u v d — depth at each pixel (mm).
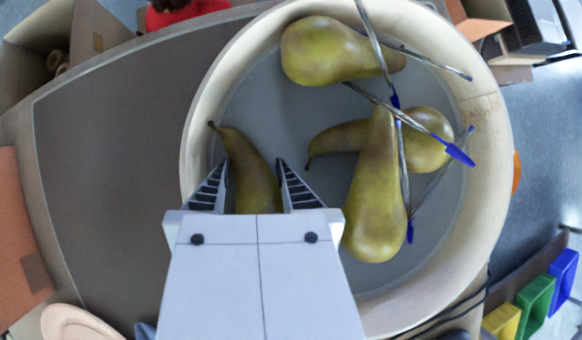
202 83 161
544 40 418
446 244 265
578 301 1124
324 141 217
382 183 180
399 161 206
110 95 221
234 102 227
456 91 249
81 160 221
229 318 73
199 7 386
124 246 234
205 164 226
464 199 266
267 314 76
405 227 198
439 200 260
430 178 257
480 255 211
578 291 1719
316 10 193
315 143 222
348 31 183
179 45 227
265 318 74
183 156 163
